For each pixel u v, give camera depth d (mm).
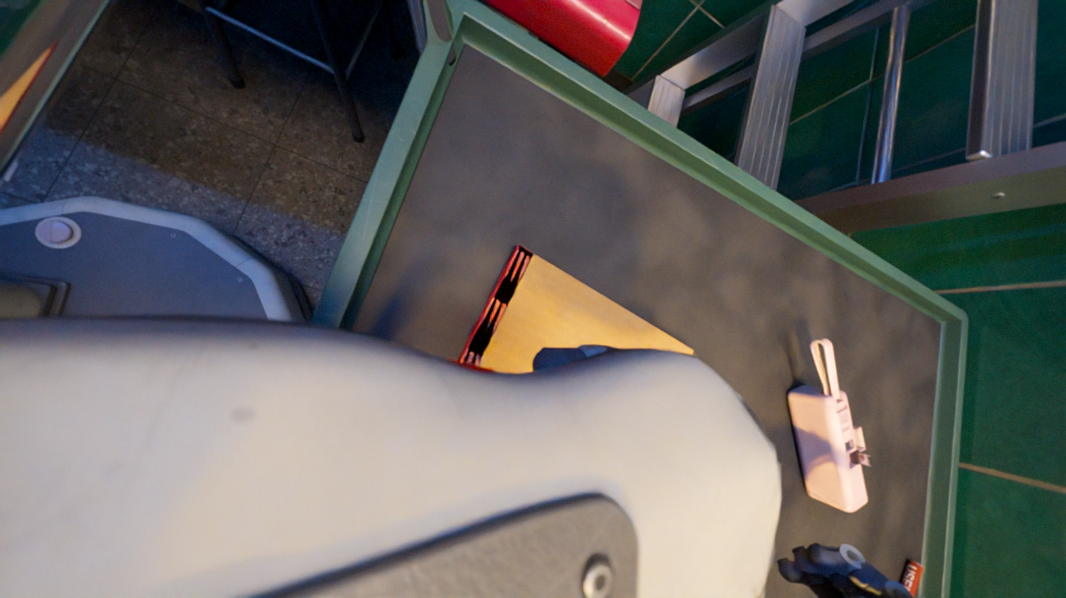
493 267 212
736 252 287
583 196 238
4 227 505
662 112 727
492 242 213
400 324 191
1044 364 345
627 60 1027
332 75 895
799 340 308
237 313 596
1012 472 341
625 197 251
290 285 706
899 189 349
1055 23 417
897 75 453
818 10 541
